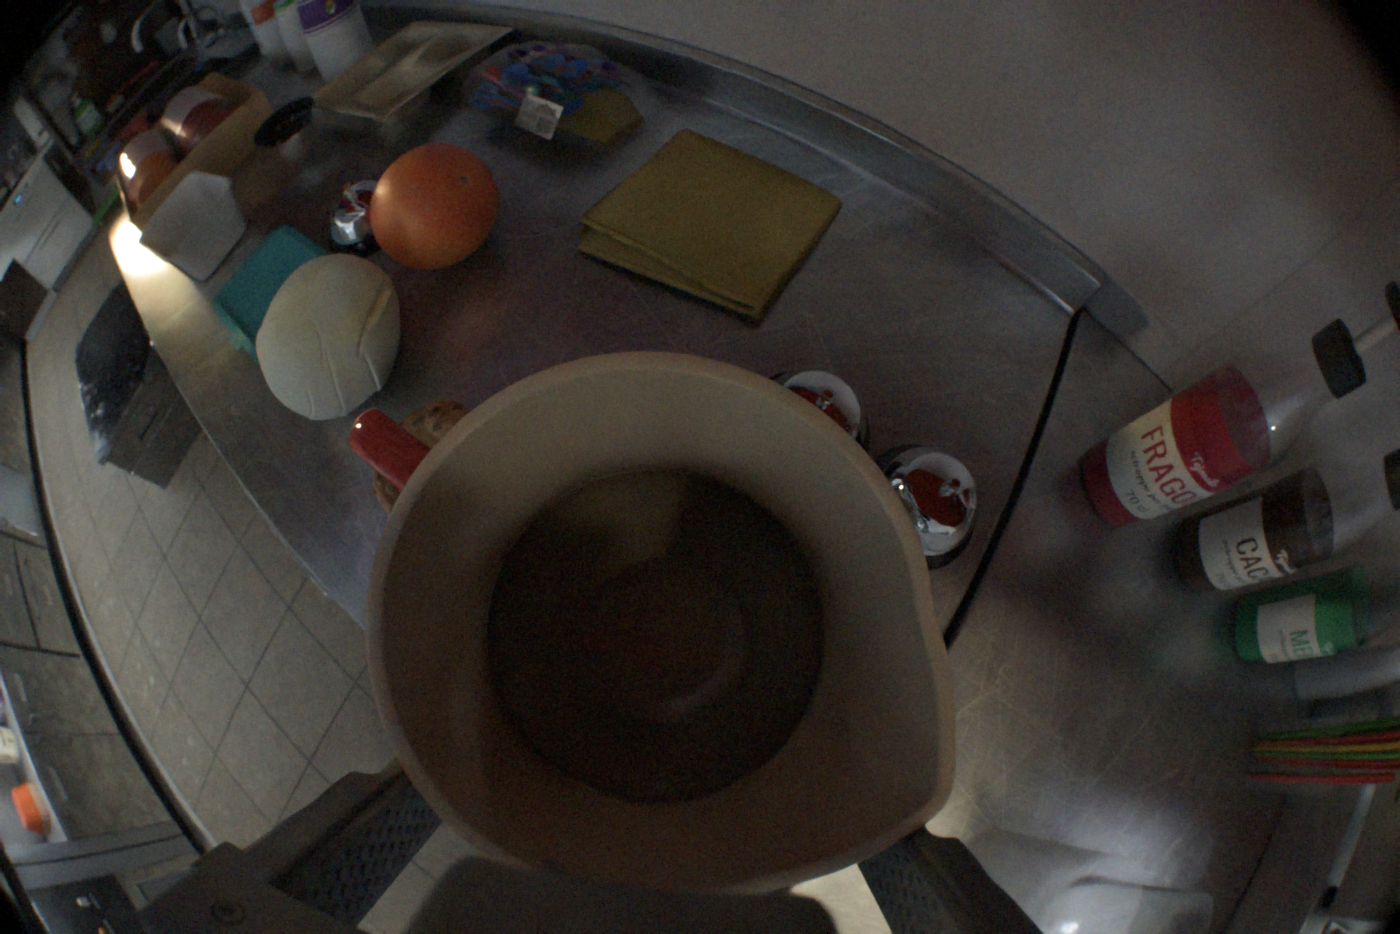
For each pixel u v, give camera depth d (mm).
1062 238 368
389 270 379
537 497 158
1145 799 290
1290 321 234
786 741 152
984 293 399
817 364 369
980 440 361
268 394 346
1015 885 275
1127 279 349
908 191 415
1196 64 156
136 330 1022
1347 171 103
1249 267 240
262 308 359
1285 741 254
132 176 321
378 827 80
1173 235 281
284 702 1115
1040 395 376
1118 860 276
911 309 388
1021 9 218
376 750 1110
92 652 1040
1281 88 111
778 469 142
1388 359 152
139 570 1156
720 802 134
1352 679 226
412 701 107
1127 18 168
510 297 374
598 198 403
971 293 397
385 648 105
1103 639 326
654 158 403
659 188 395
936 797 101
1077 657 322
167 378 1070
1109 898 266
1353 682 224
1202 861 268
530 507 160
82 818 498
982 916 65
